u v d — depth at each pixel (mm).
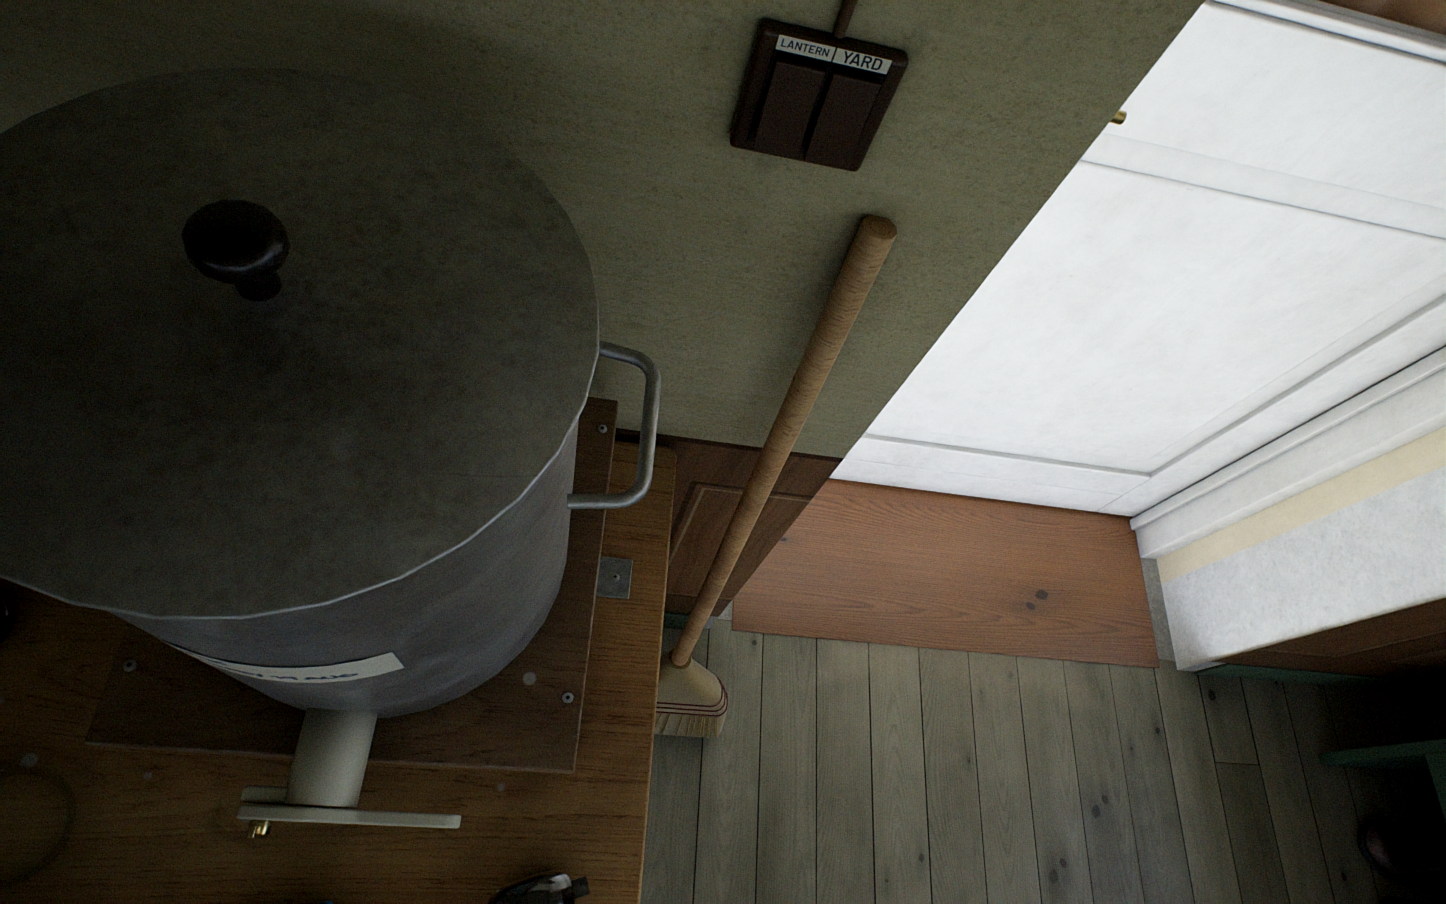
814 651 1630
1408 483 1345
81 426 284
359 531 294
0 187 318
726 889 1414
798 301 636
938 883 1497
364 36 440
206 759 647
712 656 1580
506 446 321
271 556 284
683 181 526
